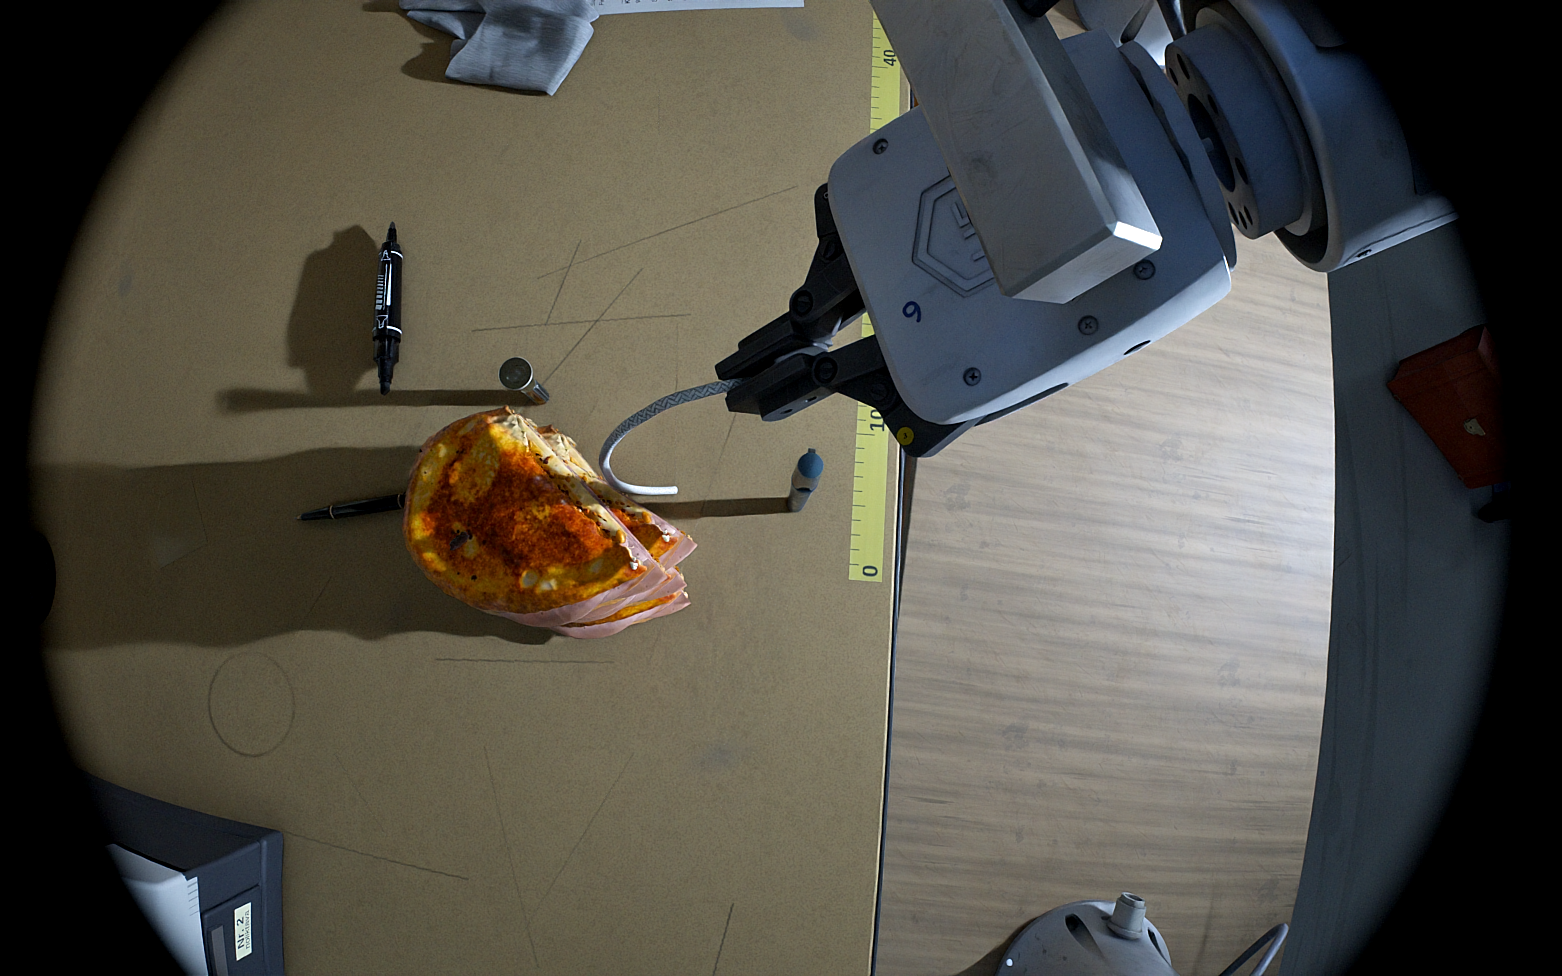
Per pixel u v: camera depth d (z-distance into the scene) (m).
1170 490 0.542
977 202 0.123
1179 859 0.499
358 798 0.405
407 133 0.472
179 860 0.315
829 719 0.417
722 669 0.421
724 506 0.435
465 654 0.420
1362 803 1.268
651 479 0.437
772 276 0.458
